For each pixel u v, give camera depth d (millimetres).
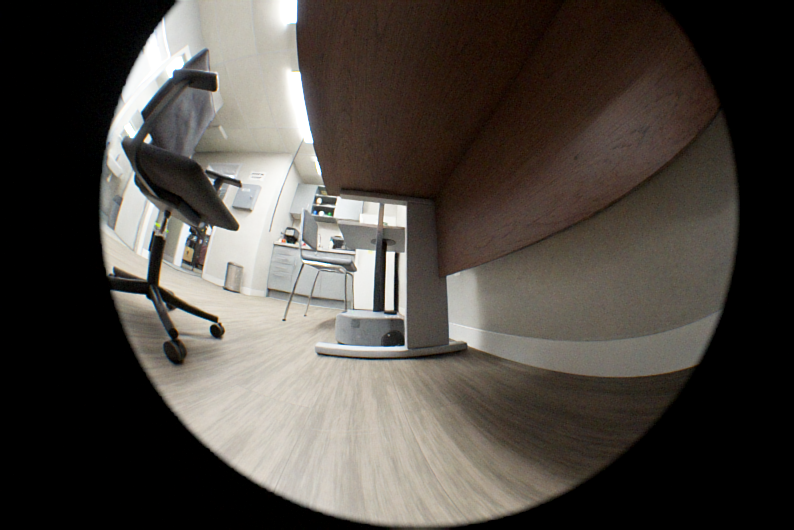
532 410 161
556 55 223
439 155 637
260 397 140
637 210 198
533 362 353
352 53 309
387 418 195
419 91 415
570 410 114
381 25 257
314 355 468
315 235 1504
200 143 1879
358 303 2339
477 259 488
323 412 175
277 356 361
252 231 1978
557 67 229
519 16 214
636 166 123
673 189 115
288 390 208
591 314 257
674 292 83
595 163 188
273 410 123
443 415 206
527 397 209
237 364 206
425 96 429
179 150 305
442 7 224
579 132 212
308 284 2323
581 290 303
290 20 890
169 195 191
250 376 190
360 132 531
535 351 363
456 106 456
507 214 390
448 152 623
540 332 382
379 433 147
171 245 1211
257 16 697
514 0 183
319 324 1045
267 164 2476
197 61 195
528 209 327
